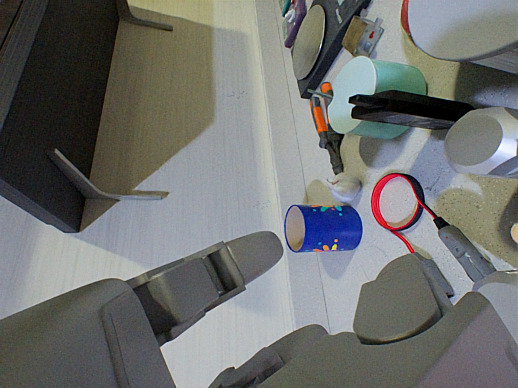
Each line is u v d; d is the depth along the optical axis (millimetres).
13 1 310
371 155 394
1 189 268
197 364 419
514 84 226
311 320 481
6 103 256
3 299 382
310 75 536
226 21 781
